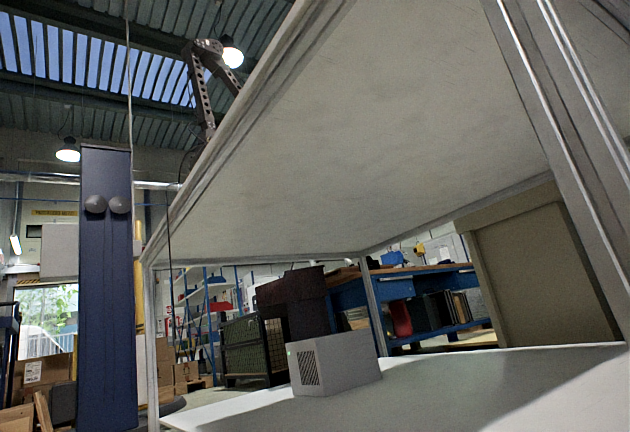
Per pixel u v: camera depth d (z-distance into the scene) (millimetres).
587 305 1426
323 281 2099
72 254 2580
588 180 228
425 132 901
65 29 6944
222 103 10513
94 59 8233
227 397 3395
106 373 2335
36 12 6597
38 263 8837
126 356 2428
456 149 1034
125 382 2374
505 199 1642
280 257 1917
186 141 12145
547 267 1544
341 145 886
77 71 8427
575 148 234
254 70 606
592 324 1412
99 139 11041
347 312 8681
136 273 6951
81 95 8915
